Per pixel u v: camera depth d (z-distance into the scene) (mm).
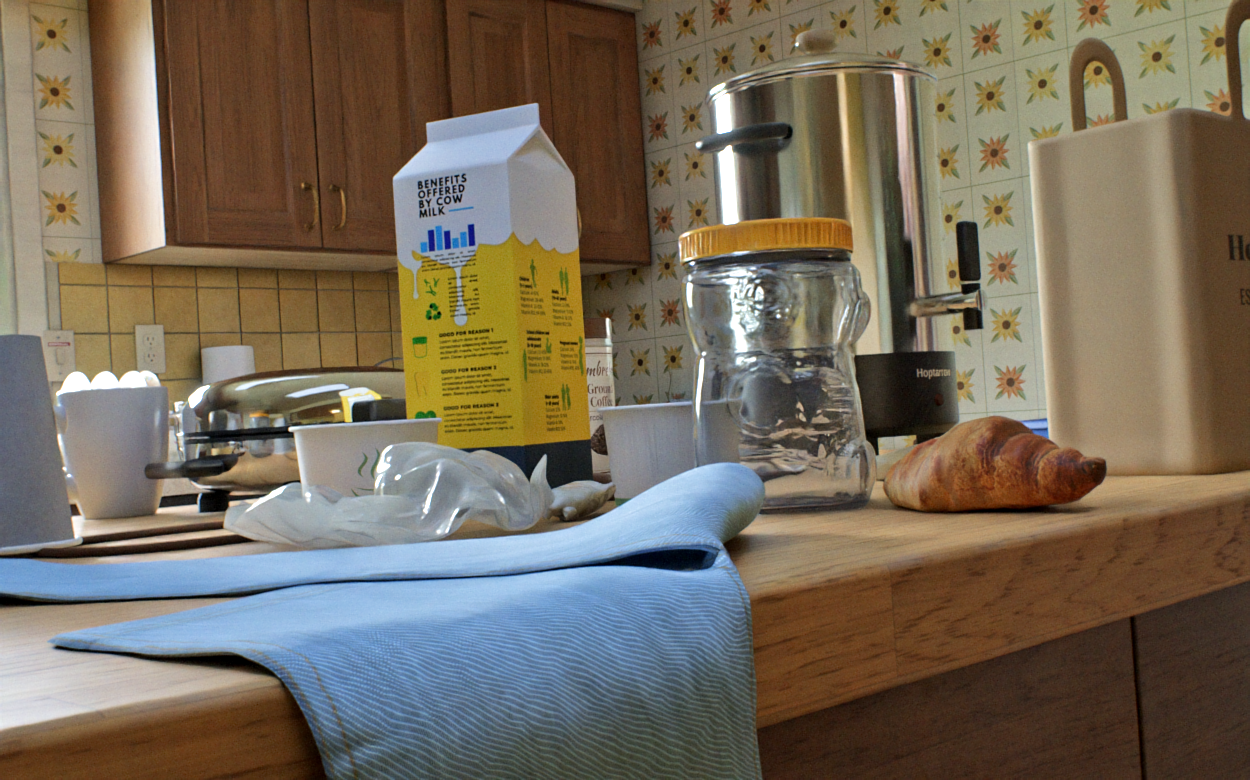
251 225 3179
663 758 382
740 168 1274
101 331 3259
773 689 432
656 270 4068
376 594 443
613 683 373
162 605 478
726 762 402
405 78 3505
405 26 3514
